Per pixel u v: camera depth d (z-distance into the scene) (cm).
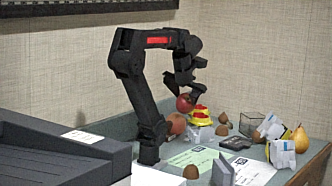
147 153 145.1
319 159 167.9
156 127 144.2
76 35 143.0
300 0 179.2
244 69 196.0
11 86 126.0
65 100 144.0
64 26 138.3
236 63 197.5
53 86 138.8
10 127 103.1
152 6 167.8
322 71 179.2
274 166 153.2
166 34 140.1
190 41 149.5
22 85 129.0
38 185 77.9
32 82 131.8
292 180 144.6
